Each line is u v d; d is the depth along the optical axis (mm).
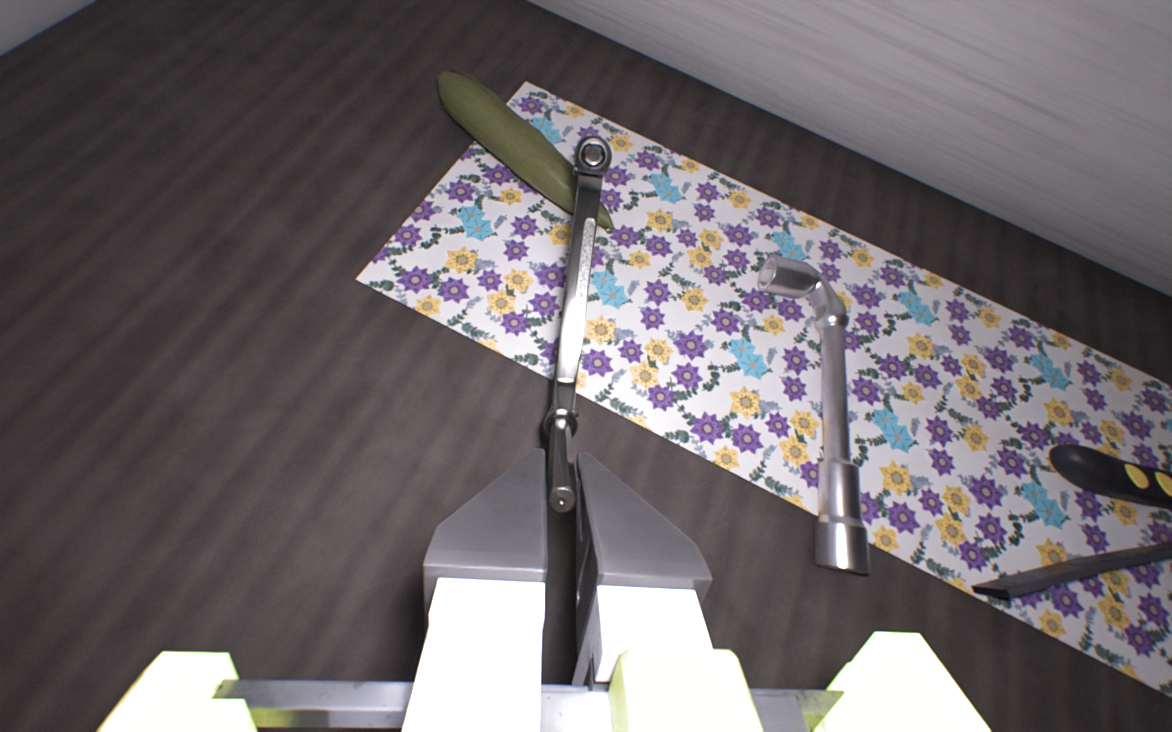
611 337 299
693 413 287
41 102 311
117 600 214
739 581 253
